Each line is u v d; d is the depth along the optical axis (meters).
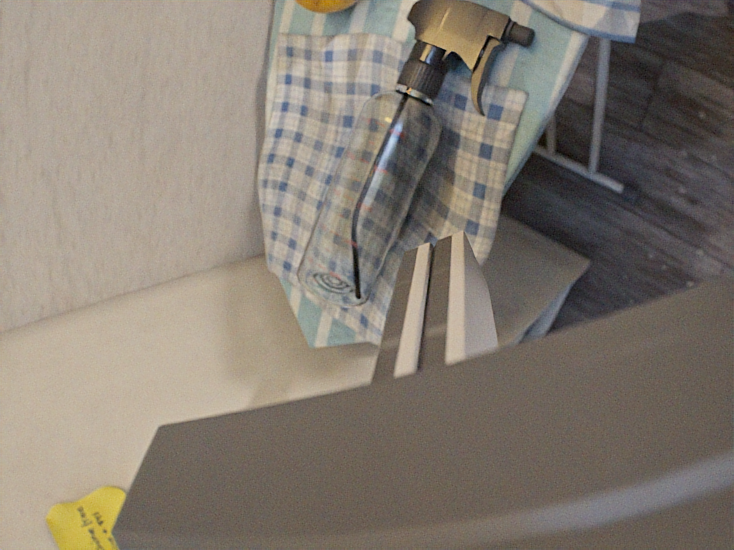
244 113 0.578
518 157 0.332
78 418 0.379
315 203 0.470
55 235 0.442
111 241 0.509
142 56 0.425
